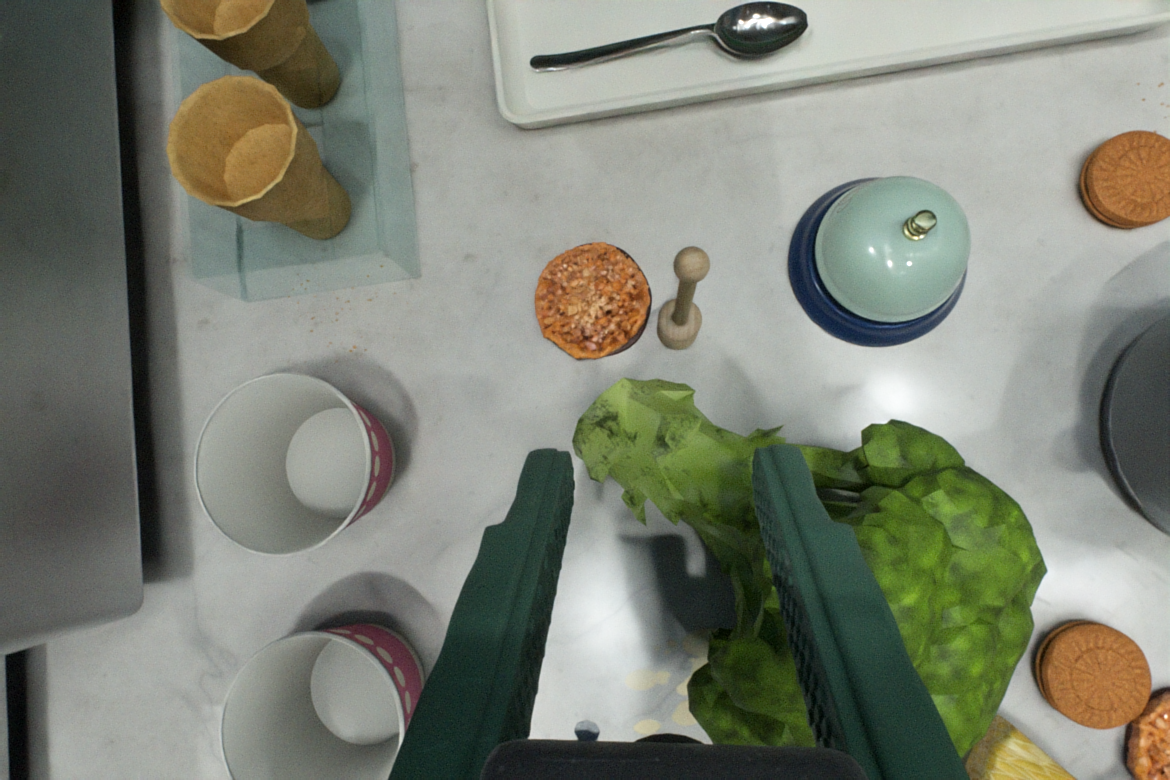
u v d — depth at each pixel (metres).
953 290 0.287
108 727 0.323
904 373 0.307
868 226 0.271
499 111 0.317
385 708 0.309
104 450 0.280
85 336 0.278
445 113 0.337
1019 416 0.301
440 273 0.330
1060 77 0.313
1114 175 0.294
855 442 0.306
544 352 0.322
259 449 0.306
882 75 0.320
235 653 0.321
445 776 0.085
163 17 0.355
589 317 0.313
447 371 0.325
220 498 0.280
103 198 0.297
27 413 0.247
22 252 0.254
